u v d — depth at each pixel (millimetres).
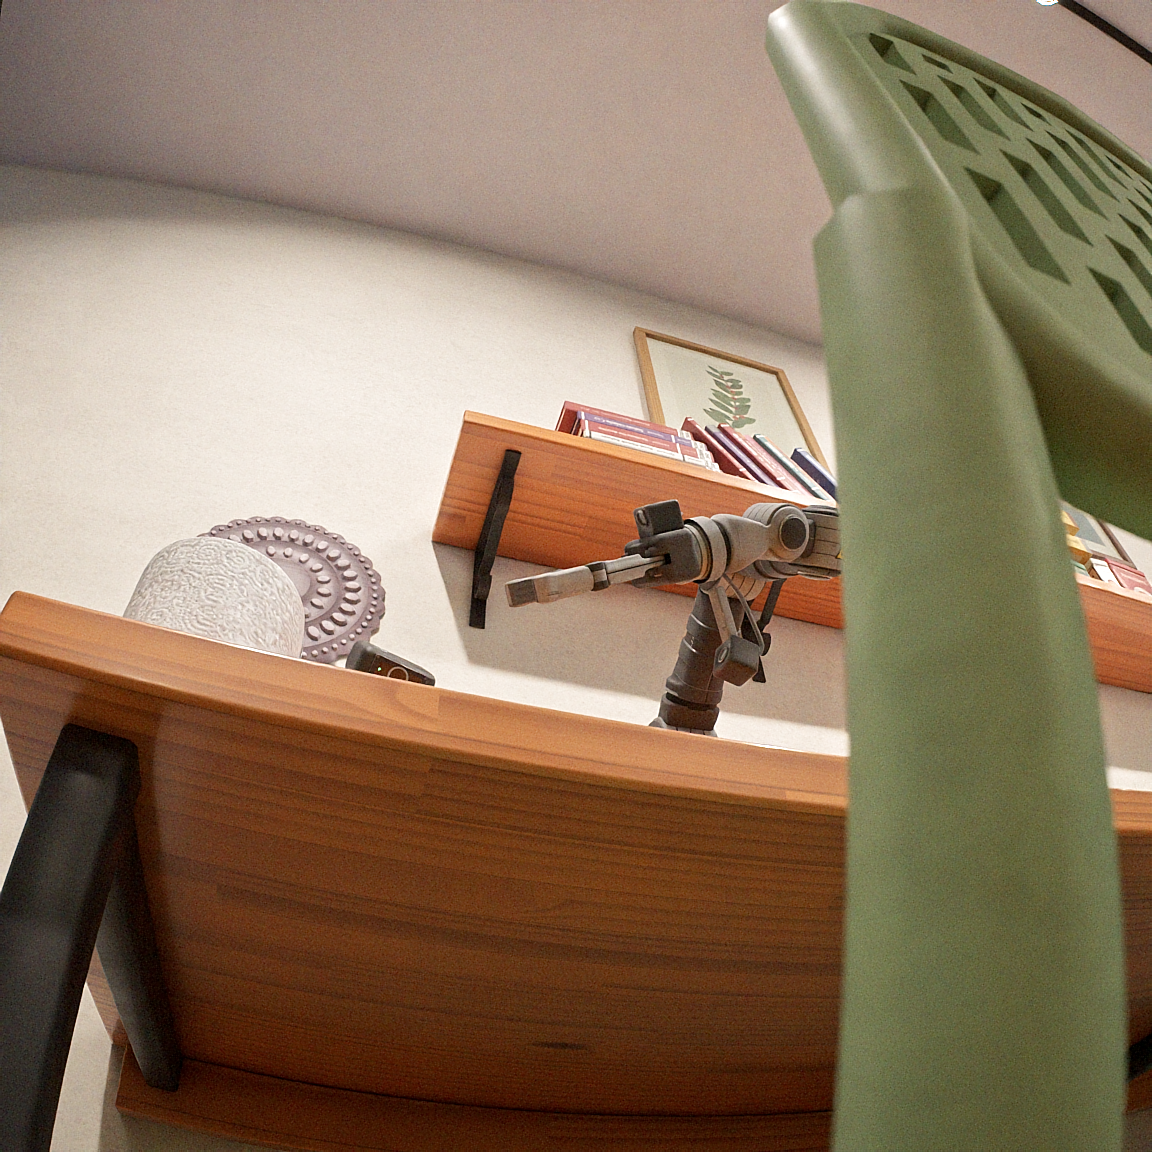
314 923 493
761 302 2531
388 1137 674
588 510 1355
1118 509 106
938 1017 60
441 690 422
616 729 437
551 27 2023
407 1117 696
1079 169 205
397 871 455
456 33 2021
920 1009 61
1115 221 181
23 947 289
